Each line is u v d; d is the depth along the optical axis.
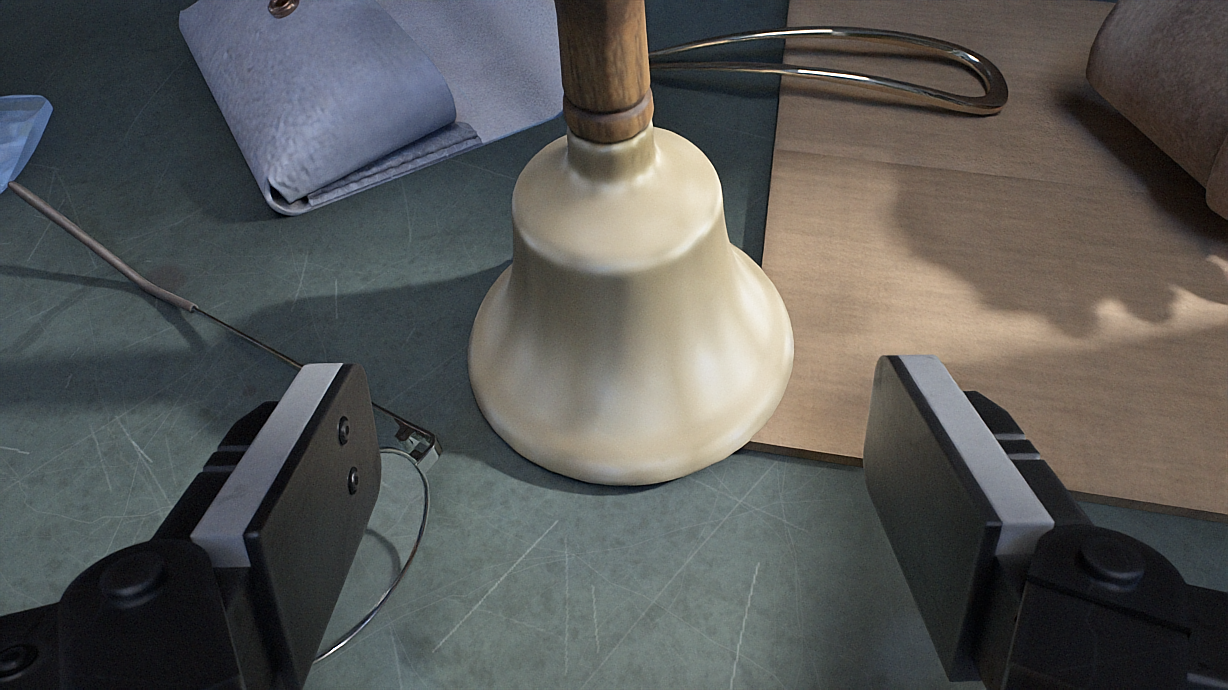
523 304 0.185
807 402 0.203
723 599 0.177
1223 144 0.211
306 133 0.237
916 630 0.173
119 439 0.201
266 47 0.249
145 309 0.225
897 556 0.108
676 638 0.172
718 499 0.192
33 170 0.259
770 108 0.278
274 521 0.085
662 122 0.274
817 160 0.256
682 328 0.177
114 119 0.274
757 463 0.197
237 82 0.253
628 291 0.166
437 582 0.179
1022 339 0.215
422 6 0.312
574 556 0.183
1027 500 0.084
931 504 0.096
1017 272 0.229
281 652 0.088
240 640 0.080
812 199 0.246
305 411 0.101
